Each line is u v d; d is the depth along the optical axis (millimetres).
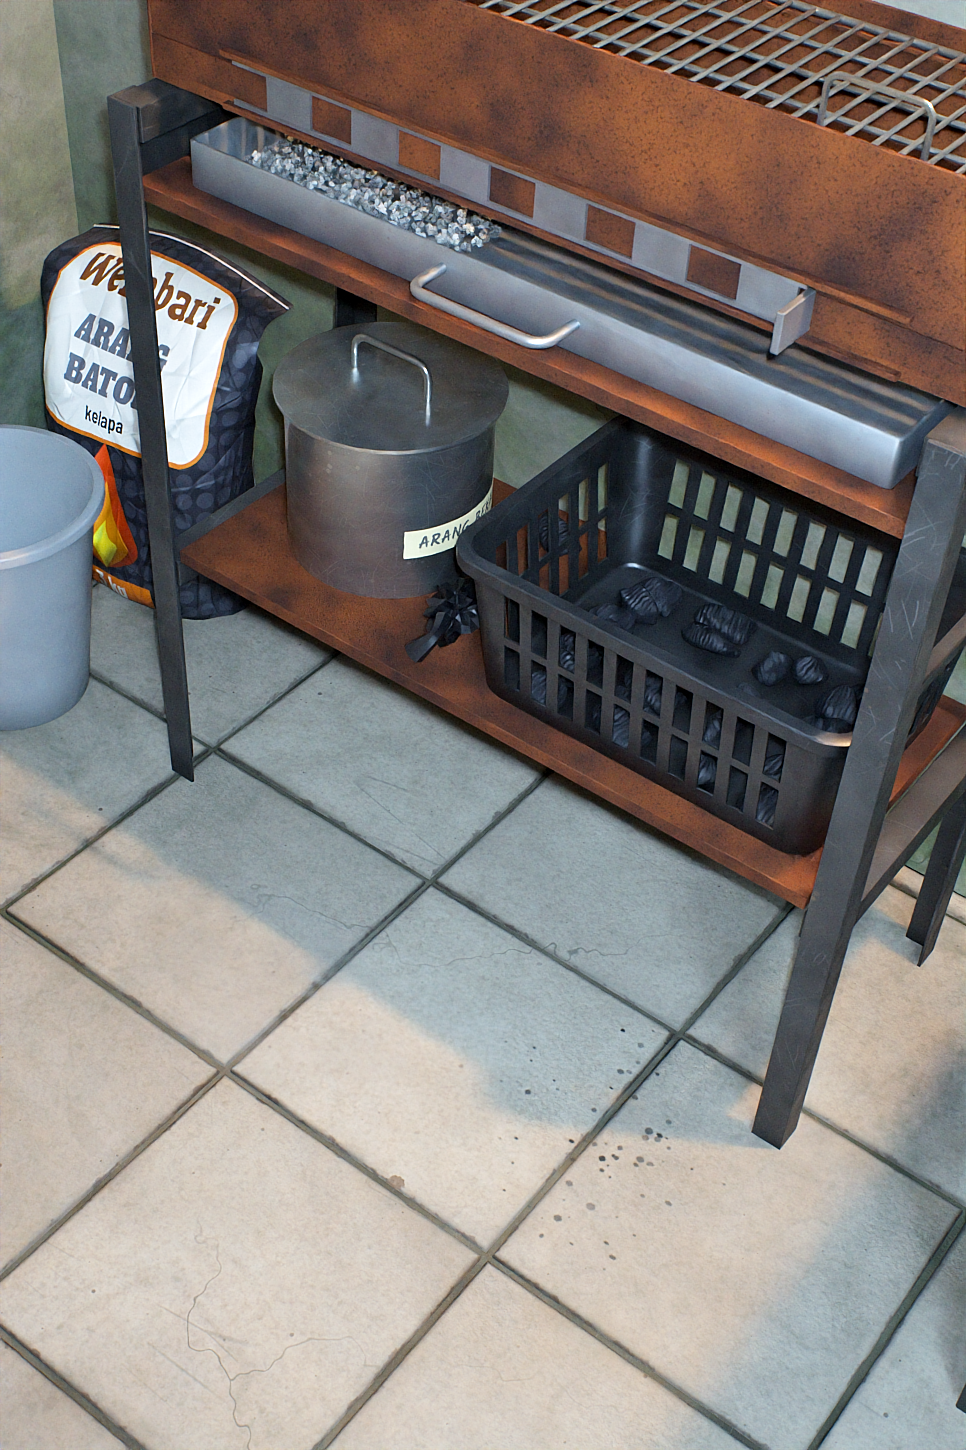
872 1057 1418
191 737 1610
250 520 1462
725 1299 1261
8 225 1736
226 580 1411
